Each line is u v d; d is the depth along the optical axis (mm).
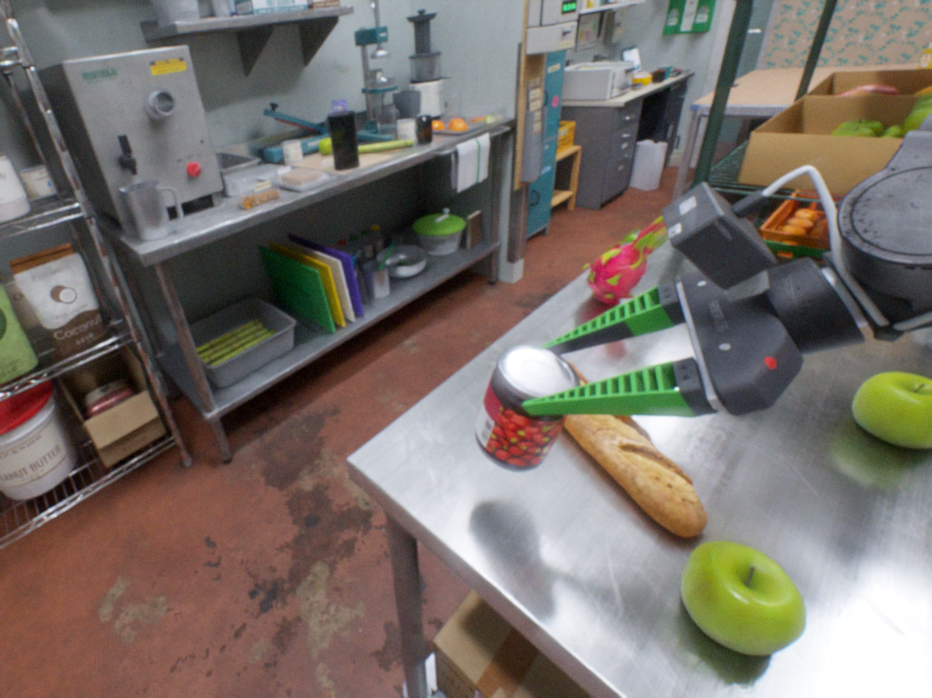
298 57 2031
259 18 1562
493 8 2035
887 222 232
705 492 484
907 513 439
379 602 1210
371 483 552
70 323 1320
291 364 1745
